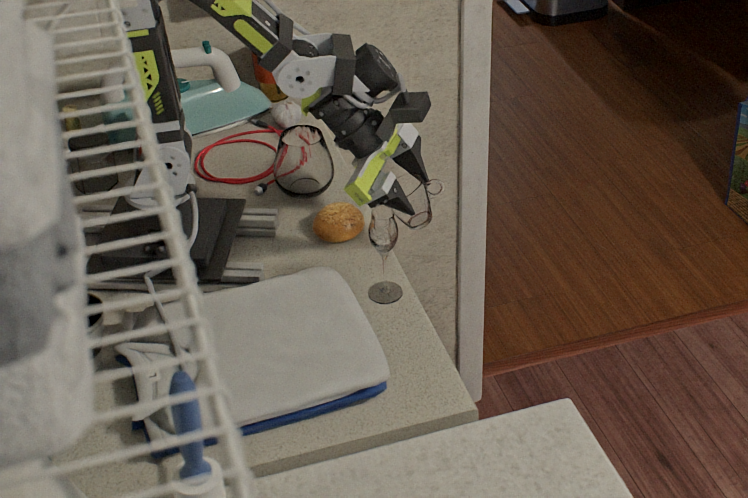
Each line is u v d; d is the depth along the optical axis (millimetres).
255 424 1309
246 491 478
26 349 446
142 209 1509
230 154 1833
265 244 1627
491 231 3192
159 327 561
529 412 1334
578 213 3262
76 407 503
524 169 3461
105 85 1811
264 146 1853
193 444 1087
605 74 3971
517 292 2963
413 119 1458
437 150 2248
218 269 1519
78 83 1931
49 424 472
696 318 2862
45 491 1087
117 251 1530
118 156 1831
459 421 1350
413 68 2134
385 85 1471
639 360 2741
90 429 1326
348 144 1501
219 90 1877
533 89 3884
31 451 471
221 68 1858
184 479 1111
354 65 1441
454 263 2413
